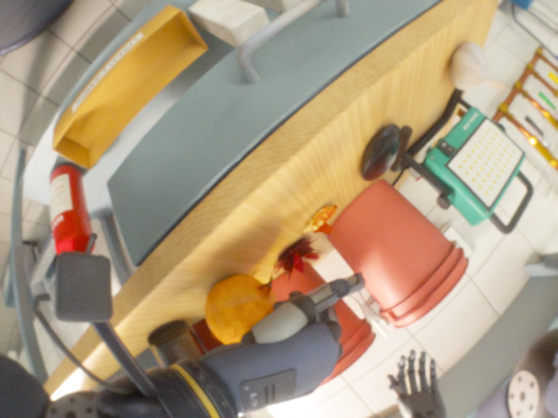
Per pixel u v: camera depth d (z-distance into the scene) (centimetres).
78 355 20.5
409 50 17.3
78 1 43.5
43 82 53.2
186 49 63.0
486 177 25.7
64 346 6.7
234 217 18.8
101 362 23.0
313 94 19.3
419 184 59.0
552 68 44.9
